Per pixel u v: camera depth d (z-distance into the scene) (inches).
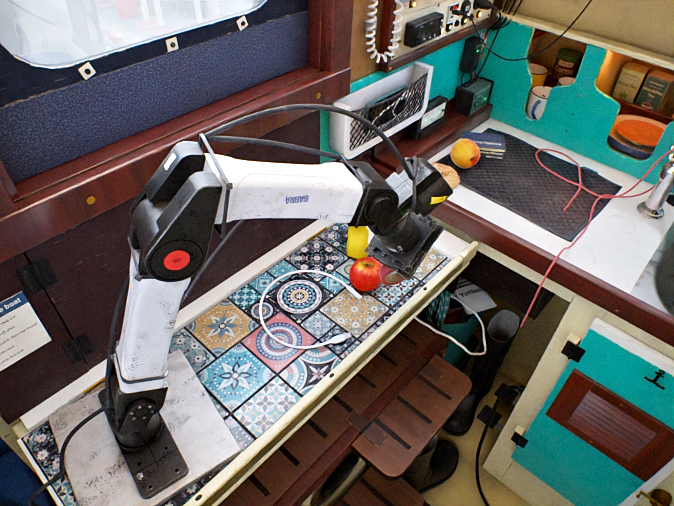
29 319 27.21
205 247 20.27
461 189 46.85
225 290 38.37
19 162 24.74
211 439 29.05
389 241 27.40
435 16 41.40
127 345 23.24
